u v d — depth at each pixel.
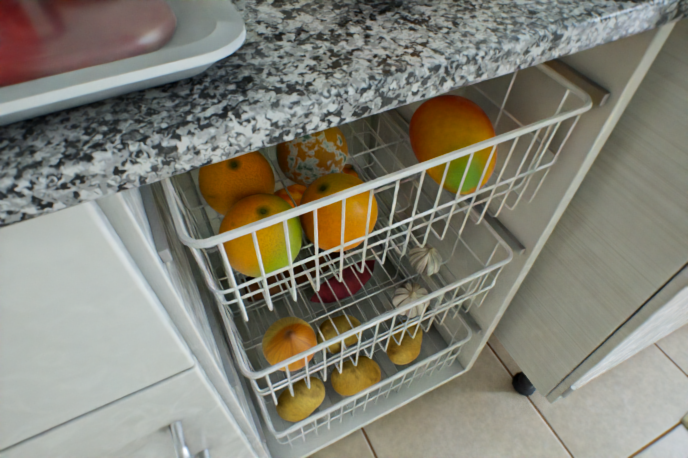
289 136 0.193
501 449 0.830
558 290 0.640
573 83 0.392
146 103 0.182
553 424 0.859
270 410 0.772
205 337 0.367
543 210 0.490
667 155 0.431
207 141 0.176
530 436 0.845
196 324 0.334
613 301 0.555
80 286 0.219
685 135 0.409
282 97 0.185
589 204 0.536
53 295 0.215
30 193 0.157
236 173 0.393
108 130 0.170
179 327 0.309
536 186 0.487
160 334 0.277
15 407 0.263
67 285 0.214
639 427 0.856
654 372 0.925
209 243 0.271
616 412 0.873
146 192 0.294
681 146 0.416
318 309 0.898
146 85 0.183
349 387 0.735
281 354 0.536
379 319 0.480
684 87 0.396
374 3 0.241
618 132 0.469
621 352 0.661
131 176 0.171
